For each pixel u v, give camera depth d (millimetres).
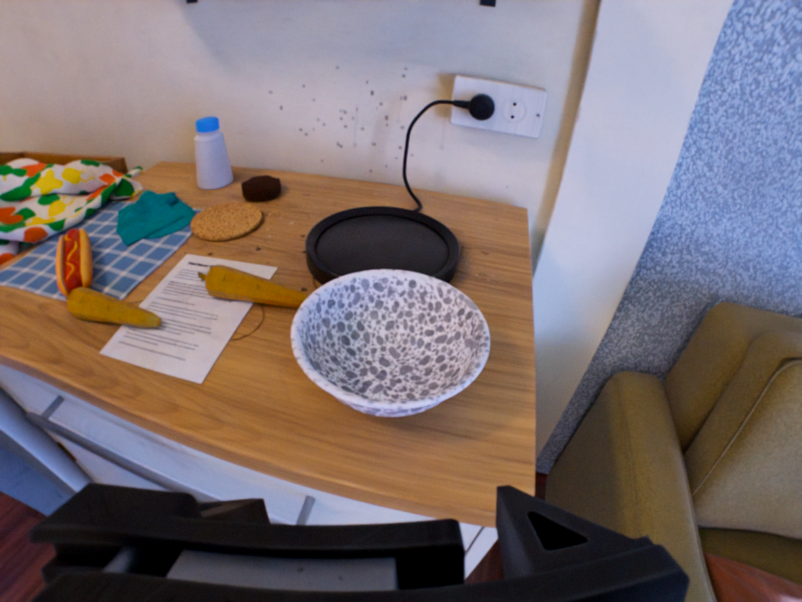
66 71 646
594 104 524
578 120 544
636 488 558
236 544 62
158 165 700
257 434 300
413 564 64
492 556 990
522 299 458
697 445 596
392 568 61
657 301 717
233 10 543
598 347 812
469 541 354
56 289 398
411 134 631
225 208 556
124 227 502
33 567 800
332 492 291
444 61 552
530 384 362
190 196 599
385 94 599
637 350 795
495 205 641
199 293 420
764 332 543
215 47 586
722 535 619
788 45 421
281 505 390
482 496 276
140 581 51
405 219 546
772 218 561
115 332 363
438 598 51
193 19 558
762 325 557
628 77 488
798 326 564
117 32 585
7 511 886
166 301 405
